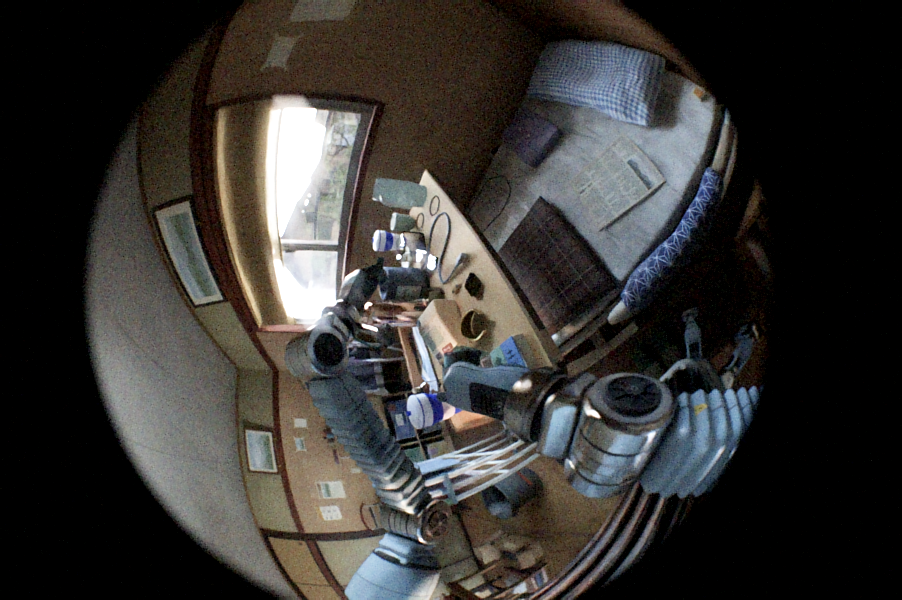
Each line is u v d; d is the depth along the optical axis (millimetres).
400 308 589
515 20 340
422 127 788
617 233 438
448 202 575
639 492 102
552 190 633
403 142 825
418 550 143
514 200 807
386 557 123
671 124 170
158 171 298
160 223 443
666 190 270
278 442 1549
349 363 1580
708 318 291
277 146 646
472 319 468
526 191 745
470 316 467
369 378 1813
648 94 163
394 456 232
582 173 504
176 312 808
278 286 1265
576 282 498
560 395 108
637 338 604
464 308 503
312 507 1179
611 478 53
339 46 386
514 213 812
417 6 286
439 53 509
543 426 110
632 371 600
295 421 1825
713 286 273
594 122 415
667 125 185
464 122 804
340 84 532
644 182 322
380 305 570
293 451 1573
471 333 465
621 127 335
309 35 288
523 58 532
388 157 864
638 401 66
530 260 642
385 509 212
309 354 205
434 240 650
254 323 1384
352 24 310
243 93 362
